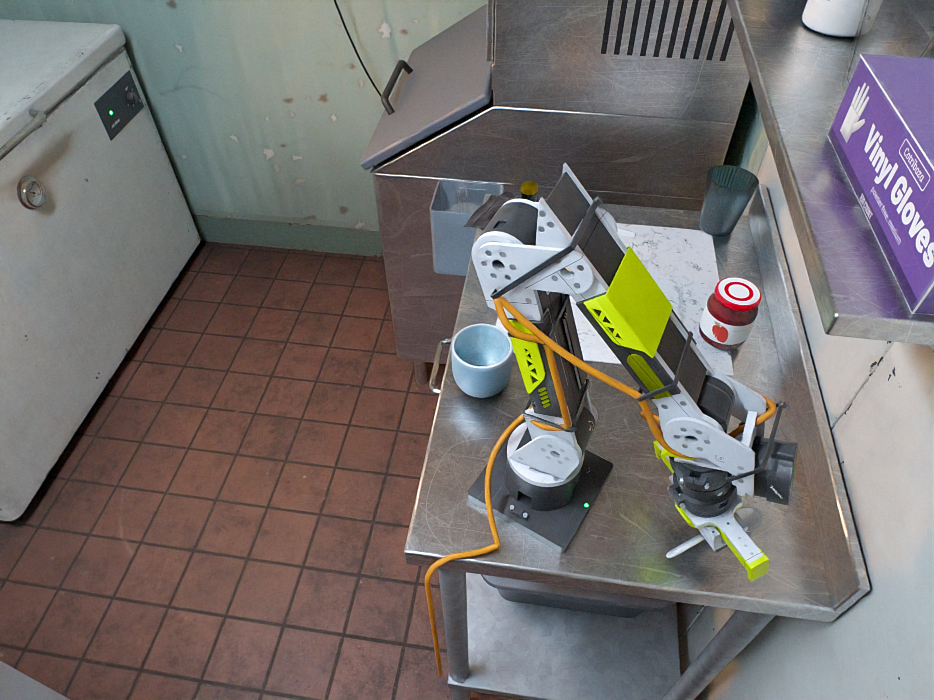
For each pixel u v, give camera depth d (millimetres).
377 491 1845
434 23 1828
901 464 674
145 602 1640
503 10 1178
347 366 2153
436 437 910
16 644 1573
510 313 590
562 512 816
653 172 1376
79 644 1573
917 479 643
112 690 1504
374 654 1554
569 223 527
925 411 642
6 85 1665
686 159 1343
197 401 2062
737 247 1176
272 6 1858
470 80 1404
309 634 1586
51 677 1523
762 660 983
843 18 676
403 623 1602
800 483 857
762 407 635
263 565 1703
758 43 686
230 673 1528
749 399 635
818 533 802
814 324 928
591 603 1234
